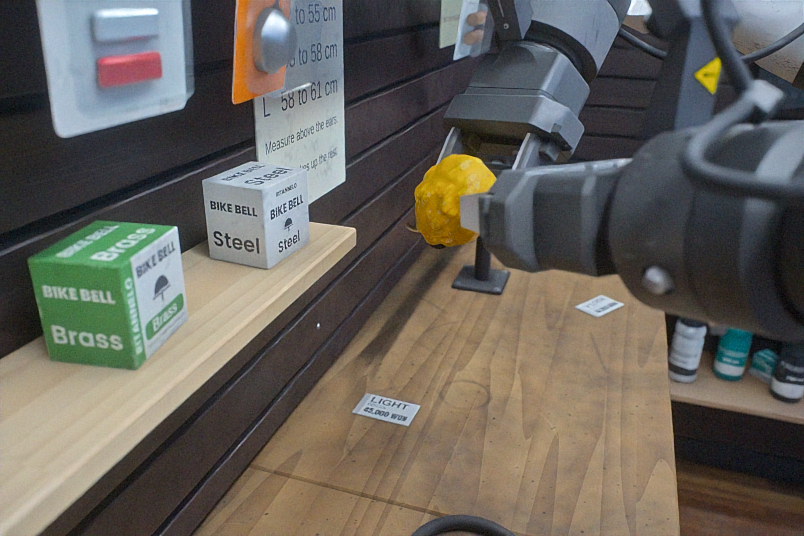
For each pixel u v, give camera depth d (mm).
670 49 295
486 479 724
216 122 568
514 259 351
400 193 1095
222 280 492
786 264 241
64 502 300
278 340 744
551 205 335
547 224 340
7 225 384
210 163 575
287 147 690
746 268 245
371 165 945
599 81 1722
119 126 459
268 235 504
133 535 540
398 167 1065
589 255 319
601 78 1727
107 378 370
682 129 304
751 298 249
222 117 576
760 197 189
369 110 907
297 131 706
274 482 713
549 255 342
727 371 1742
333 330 897
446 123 544
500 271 1229
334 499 691
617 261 302
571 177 325
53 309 370
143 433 348
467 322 1057
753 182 190
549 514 678
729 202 248
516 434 797
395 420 815
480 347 985
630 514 680
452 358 955
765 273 243
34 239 405
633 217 288
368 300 1018
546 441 786
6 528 271
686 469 2027
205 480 642
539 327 1046
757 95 252
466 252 1330
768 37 523
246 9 420
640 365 947
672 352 1739
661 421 826
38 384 363
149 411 350
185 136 530
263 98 630
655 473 738
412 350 973
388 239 1069
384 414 825
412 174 1145
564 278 1222
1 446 315
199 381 392
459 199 468
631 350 986
